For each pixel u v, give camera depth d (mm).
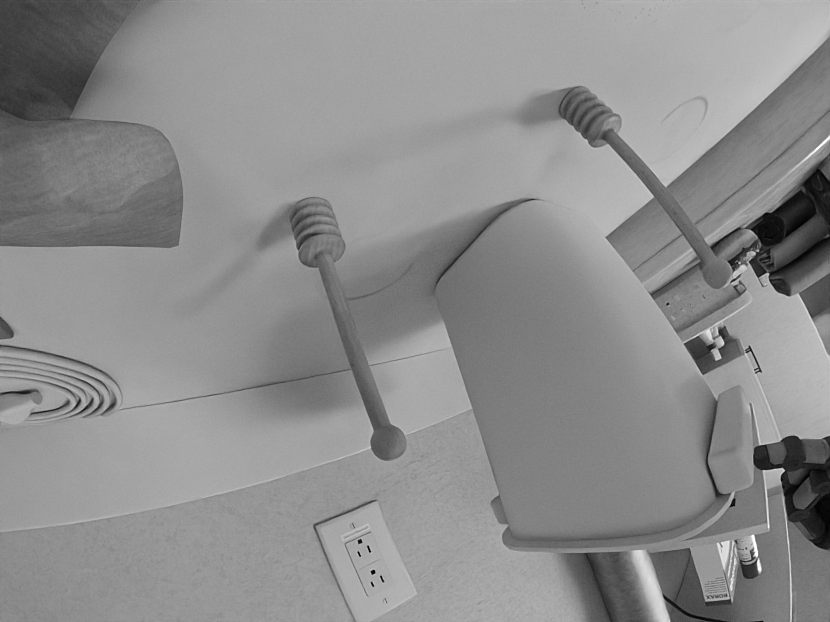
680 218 97
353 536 295
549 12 79
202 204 105
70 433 187
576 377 153
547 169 171
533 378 176
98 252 95
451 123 119
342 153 114
